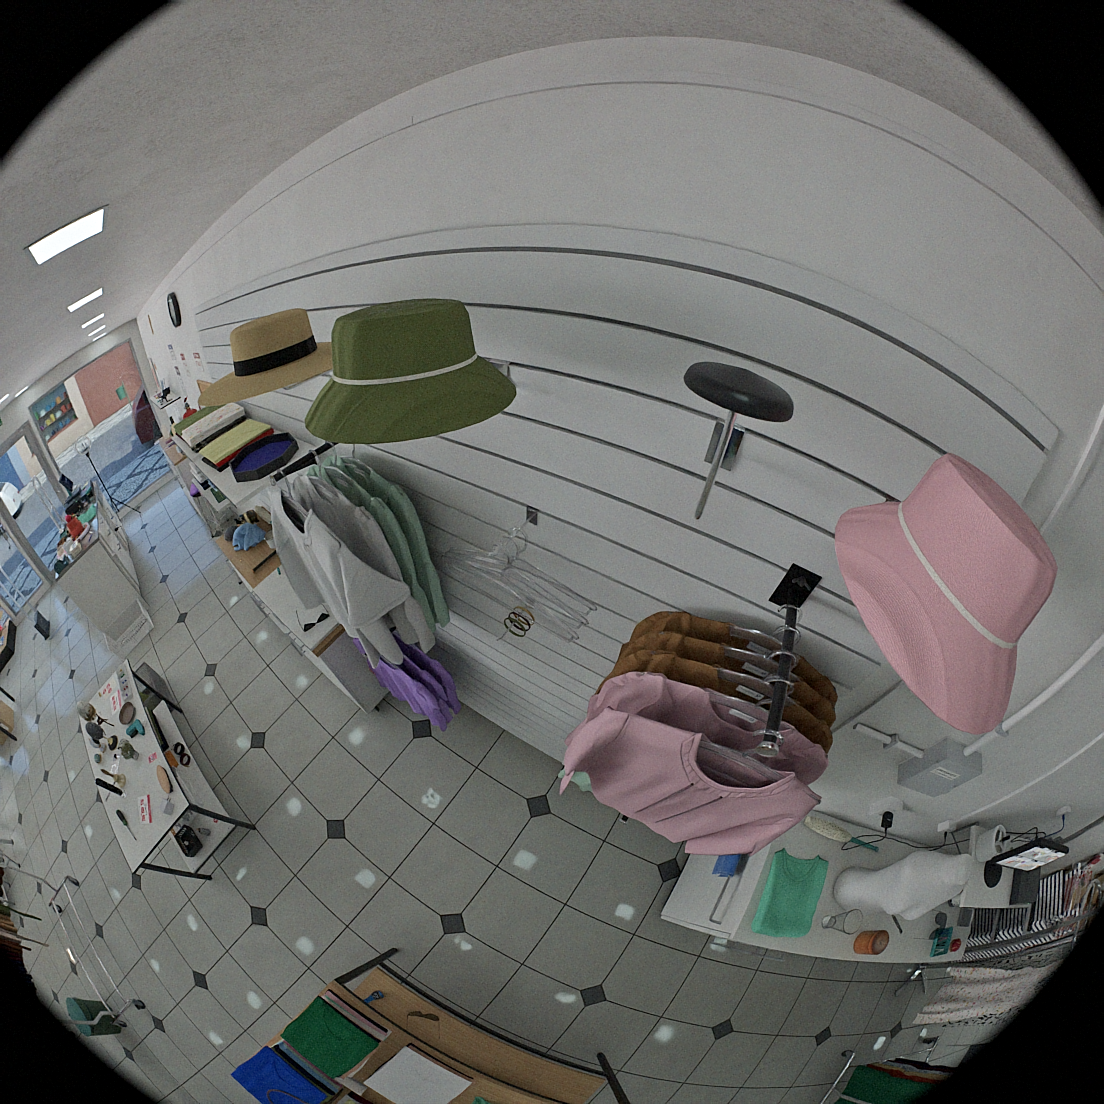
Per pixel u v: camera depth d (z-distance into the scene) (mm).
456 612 1334
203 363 1510
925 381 264
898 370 282
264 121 238
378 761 1840
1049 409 138
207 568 2779
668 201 325
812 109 132
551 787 1804
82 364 1961
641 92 217
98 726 928
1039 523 210
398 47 154
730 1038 620
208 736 1735
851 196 193
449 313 368
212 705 1896
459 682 1854
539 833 1620
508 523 866
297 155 449
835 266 268
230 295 916
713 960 1031
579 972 1065
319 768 1755
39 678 1459
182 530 3154
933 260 174
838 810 875
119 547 2345
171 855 1086
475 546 1001
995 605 135
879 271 235
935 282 190
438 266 532
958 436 264
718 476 528
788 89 123
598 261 415
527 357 575
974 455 257
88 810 972
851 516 303
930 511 196
